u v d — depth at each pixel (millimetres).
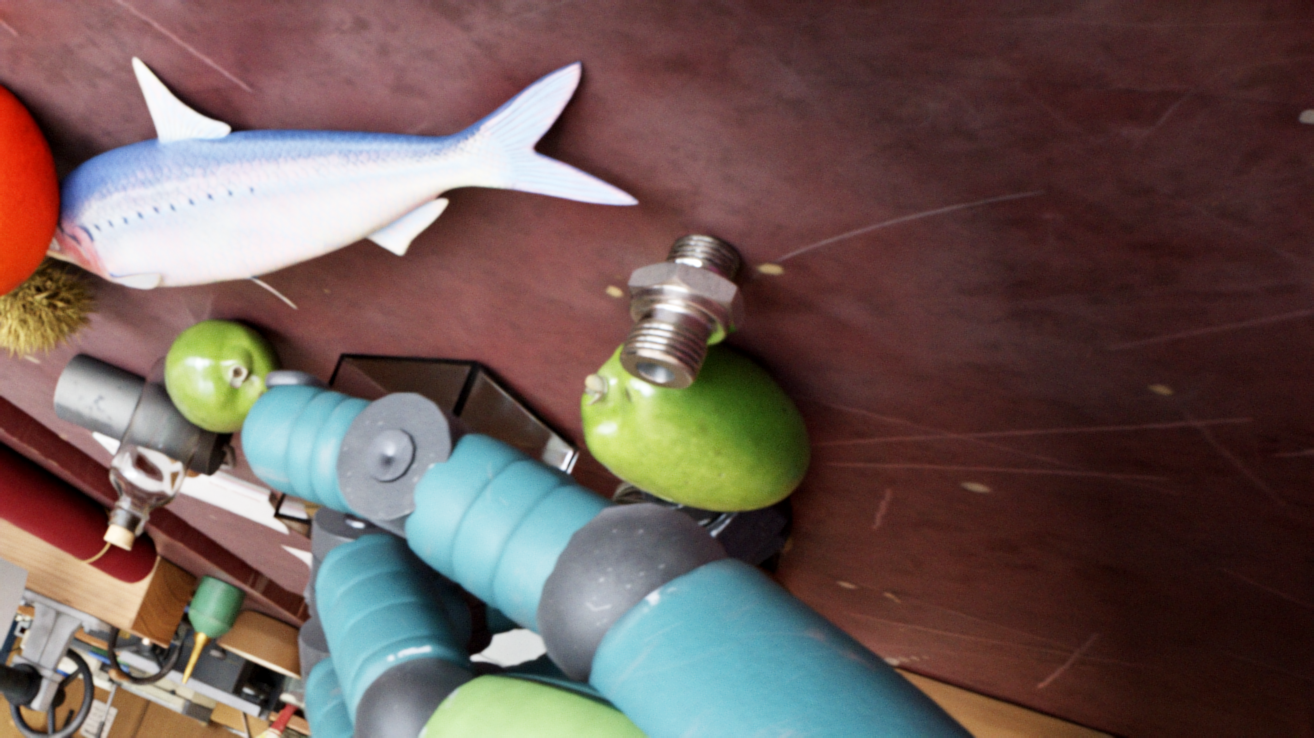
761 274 317
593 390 365
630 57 254
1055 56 208
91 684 1622
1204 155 216
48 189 400
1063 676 546
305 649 194
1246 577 373
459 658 148
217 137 350
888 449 389
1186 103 207
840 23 221
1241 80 198
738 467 354
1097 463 342
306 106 329
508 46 268
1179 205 231
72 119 399
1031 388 317
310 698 188
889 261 288
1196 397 290
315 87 318
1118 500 358
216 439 688
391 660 148
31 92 392
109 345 670
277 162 337
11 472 1084
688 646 123
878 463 403
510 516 142
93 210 401
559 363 432
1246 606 394
